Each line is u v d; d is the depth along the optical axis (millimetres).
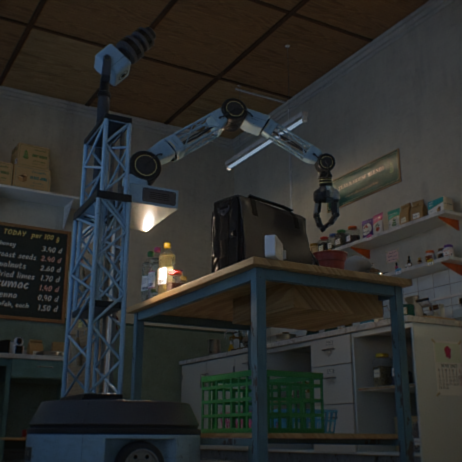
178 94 6824
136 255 6937
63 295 6450
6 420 5945
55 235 6566
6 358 5567
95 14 5538
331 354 4855
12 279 6264
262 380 2395
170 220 7228
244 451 5779
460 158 4884
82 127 7010
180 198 7356
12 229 6381
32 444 2351
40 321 6282
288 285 2736
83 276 4763
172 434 2334
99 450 2227
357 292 2736
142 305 3295
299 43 5931
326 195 3029
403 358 2731
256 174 7343
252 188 7372
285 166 6868
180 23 5652
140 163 2801
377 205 5579
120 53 3120
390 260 5349
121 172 2768
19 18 5593
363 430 4554
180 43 5939
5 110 6658
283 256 2610
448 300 4772
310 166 6488
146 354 6719
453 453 4141
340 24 5656
